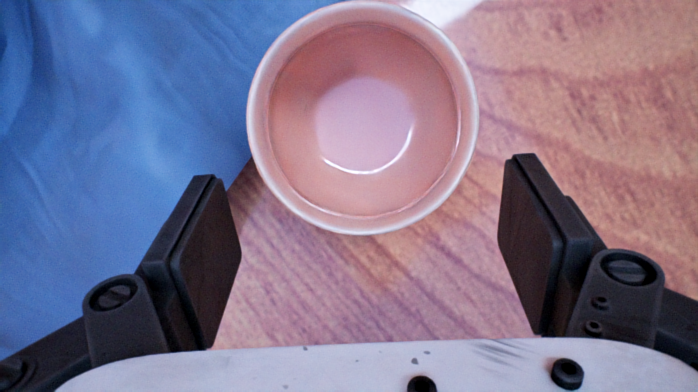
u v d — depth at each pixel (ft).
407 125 0.707
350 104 0.707
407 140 0.709
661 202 0.723
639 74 0.701
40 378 0.276
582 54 0.701
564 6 0.693
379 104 0.705
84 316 0.291
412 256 0.750
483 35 0.703
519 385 0.197
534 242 0.346
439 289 0.755
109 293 0.315
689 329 0.265
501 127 0.719
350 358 0.219
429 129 0.687
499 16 0.699
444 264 0.749
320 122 0.712
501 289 0.750
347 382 0.205
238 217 0.754
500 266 0.746
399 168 0.710
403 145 0.711
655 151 0.714
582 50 0.700
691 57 0.695
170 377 0.219
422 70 0.654
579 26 0.696
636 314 0.255
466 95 0.478
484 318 0.758
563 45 0.700
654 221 0.727
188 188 0.401
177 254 0.330
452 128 0.633
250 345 0.780
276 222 0.752
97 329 0.281
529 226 0.355
